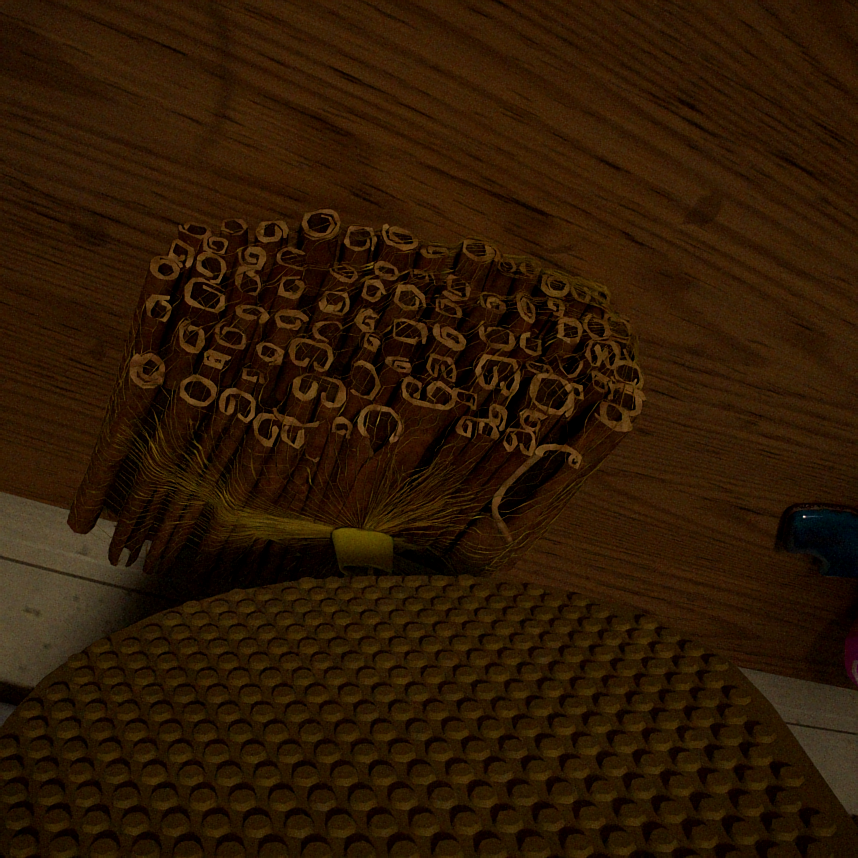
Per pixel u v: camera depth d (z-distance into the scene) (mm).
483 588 141
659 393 276
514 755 99
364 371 204
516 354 221
